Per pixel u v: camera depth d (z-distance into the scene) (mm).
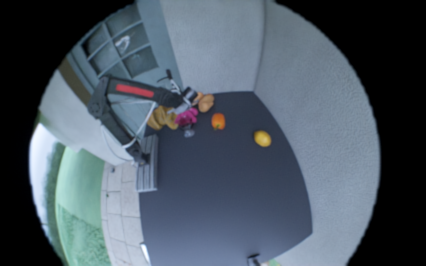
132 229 1126
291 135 506
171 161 517
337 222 134
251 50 401
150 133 615
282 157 461
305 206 341
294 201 366
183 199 438
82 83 277
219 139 538
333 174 219
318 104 231
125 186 1415
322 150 283
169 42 385
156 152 534
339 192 171
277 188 407
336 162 199
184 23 203
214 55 461
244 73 605
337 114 142
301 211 337
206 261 315
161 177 489
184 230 383
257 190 418
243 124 564
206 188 448
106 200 1340
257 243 323
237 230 362
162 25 219
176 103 327
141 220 409
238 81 681
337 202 172
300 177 405
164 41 365
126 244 1011
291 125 481
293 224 322
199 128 581
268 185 419
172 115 621
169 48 437
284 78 369
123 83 167
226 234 361
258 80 631
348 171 126
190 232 378
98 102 141
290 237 297
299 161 474
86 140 766
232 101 657
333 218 171
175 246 353
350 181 110
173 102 317
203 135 558
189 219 401
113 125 236
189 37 311
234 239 347
